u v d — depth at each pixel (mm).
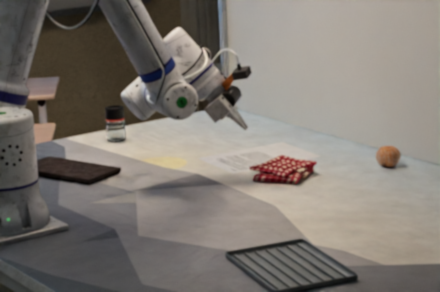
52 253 3054
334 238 3071
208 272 2883
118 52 6148
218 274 2868
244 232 3144
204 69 3502
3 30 3265
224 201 3398
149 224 3237
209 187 3530
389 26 3716
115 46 6133
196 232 3159
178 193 3487
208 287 2793
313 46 4024
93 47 6072
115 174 3690
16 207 3158
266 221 3219
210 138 4054
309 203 3349
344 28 3884
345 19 3873
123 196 3483
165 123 4274
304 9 4029
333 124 4010
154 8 6208
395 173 3584
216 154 3863
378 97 3811
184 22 6275
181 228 3195
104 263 2971
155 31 3298
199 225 3212
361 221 3187
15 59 3277
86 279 2874
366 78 3841
